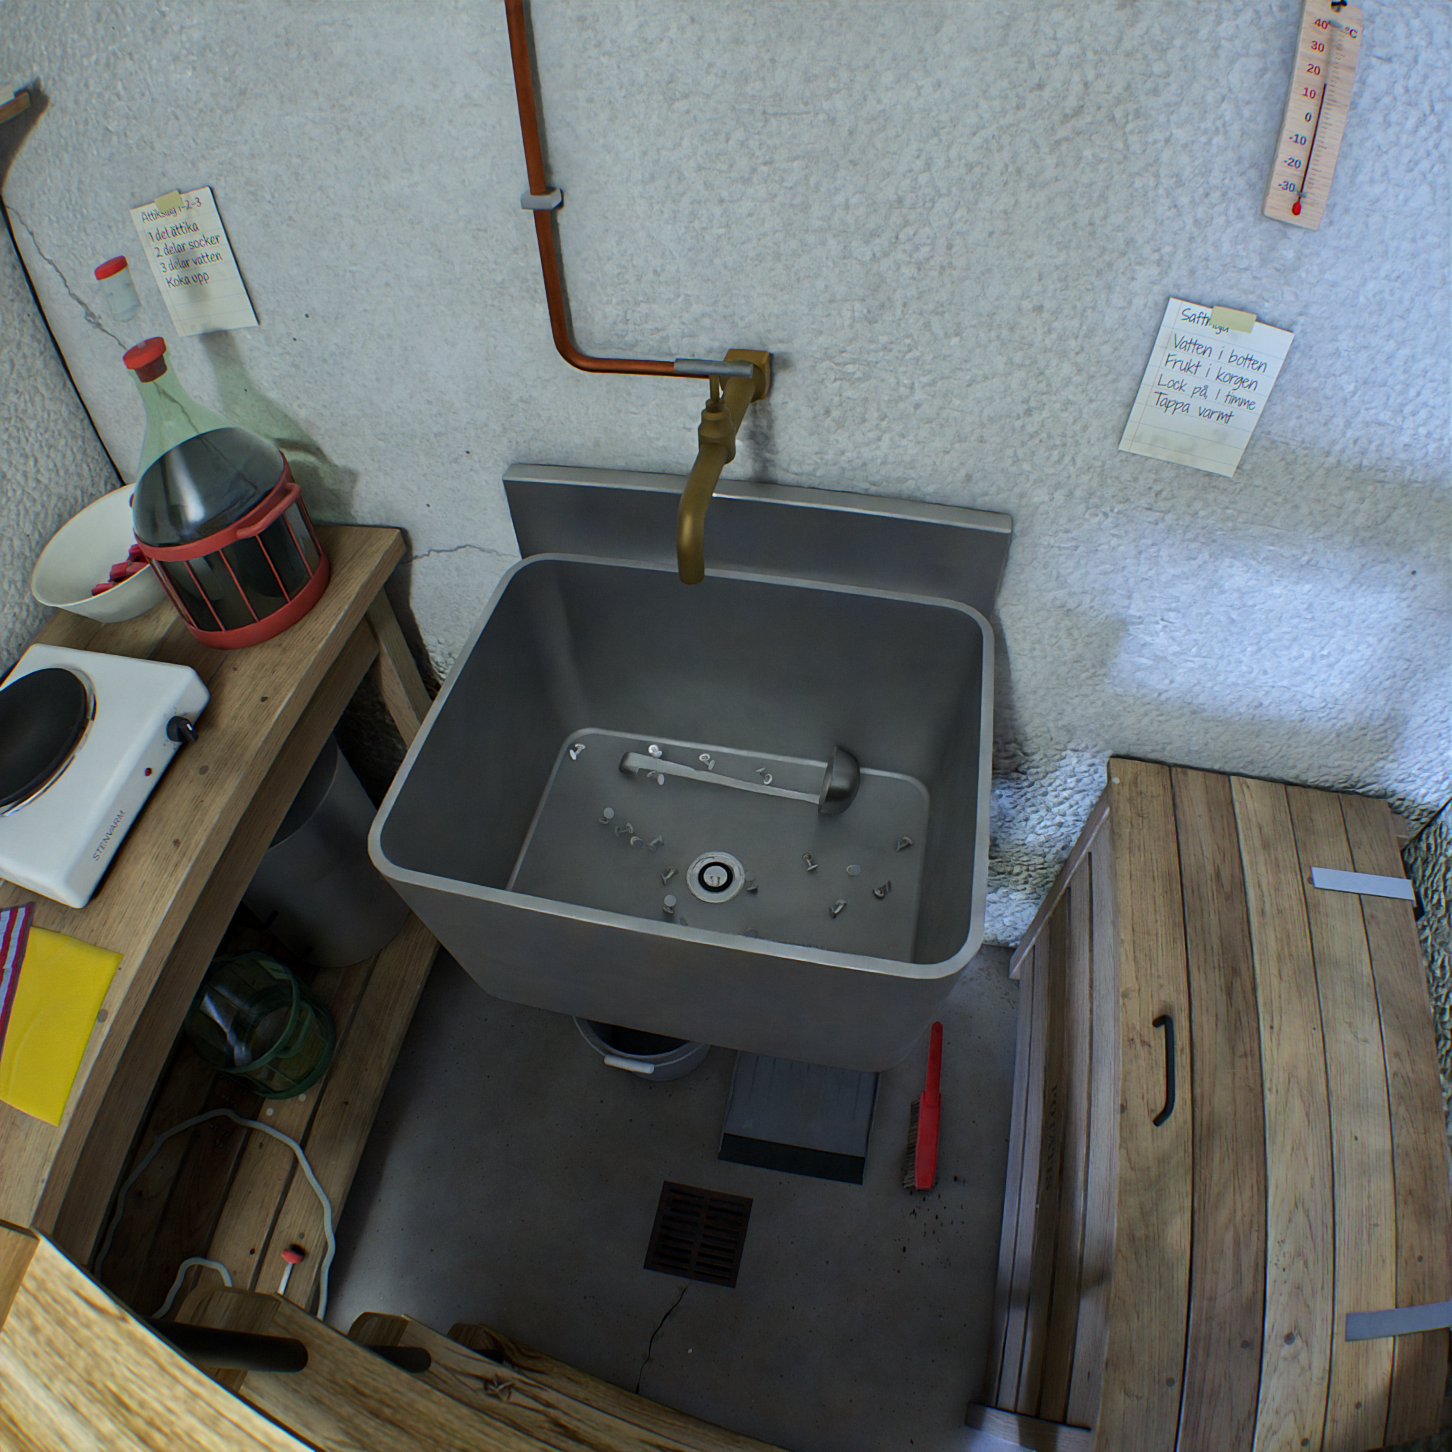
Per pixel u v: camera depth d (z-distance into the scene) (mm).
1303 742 1003
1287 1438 568
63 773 702
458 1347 856
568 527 935
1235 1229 711
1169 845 990
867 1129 1373
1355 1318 631
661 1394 1117
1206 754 1060
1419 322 572
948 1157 1342
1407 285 550
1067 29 487
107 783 695
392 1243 1251
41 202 689
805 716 1077
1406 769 992
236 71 582
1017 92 537
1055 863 1322
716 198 656
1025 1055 1309
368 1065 1221
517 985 886
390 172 666
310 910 1175
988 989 1526
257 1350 515
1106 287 645
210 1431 307
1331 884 942
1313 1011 847
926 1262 1236
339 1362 586
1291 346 632
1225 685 960
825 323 732
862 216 646
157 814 752
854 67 548
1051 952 1274
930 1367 1132
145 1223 1037
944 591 902
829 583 924
